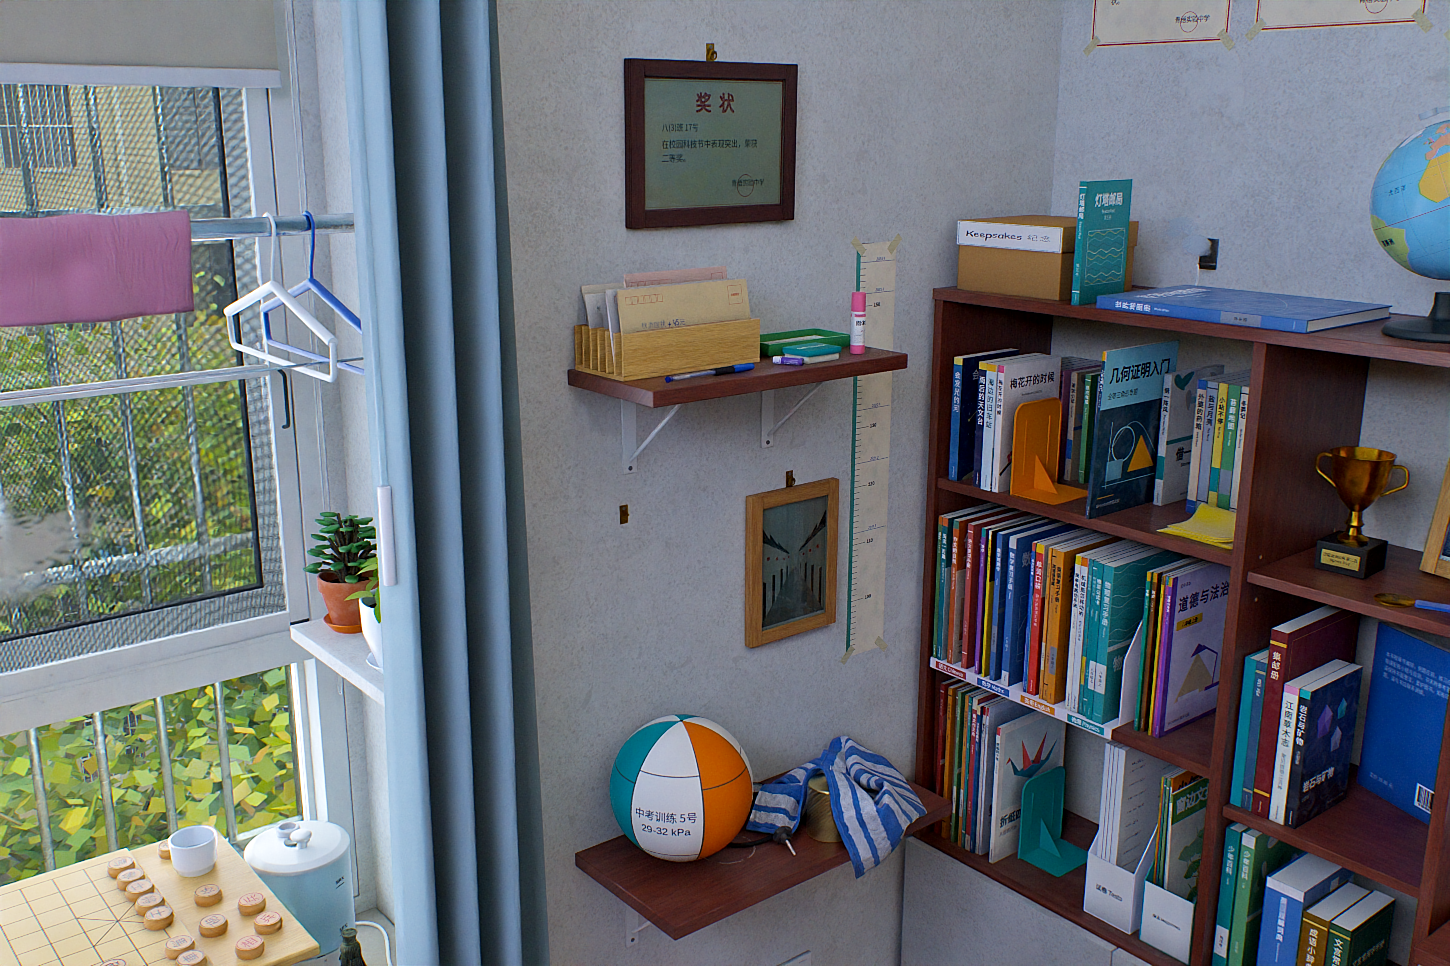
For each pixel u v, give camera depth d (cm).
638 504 197.4
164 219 158.2
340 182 203.4
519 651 180.9
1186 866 216.6
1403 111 193.3
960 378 225.2
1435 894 175.4
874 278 218.3
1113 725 212.7
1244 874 200.0
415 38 149.1
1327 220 204.3
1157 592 205.1
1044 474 222.6
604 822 205.5
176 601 207.4
